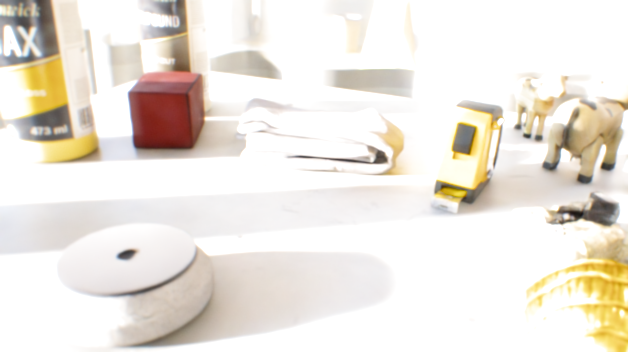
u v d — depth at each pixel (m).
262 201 0.403
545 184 0.481
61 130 0.422
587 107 0.469
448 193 0.430
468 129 0.419
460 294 0.320
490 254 0.364
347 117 0.476
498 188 0.464
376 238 0.369
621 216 0.435
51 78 0.405
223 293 0.300
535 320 0.252
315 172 0.460
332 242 0.360
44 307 0.253
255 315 0.286
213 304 0.291
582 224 0.363
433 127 0.597
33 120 0.411
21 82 0.399
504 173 0.495
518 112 0.609
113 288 0.249
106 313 0.246
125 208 0.375
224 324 0.277
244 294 0.301
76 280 0.252
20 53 0.391
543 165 0.511
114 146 0.471
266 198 0.408
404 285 0.323
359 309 0.298
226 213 0.382
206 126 0.536
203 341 0.265
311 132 0.459
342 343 0.273
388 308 0.302
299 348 0.267
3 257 0.312
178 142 0.476
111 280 0.255
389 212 0.406
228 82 0.687
